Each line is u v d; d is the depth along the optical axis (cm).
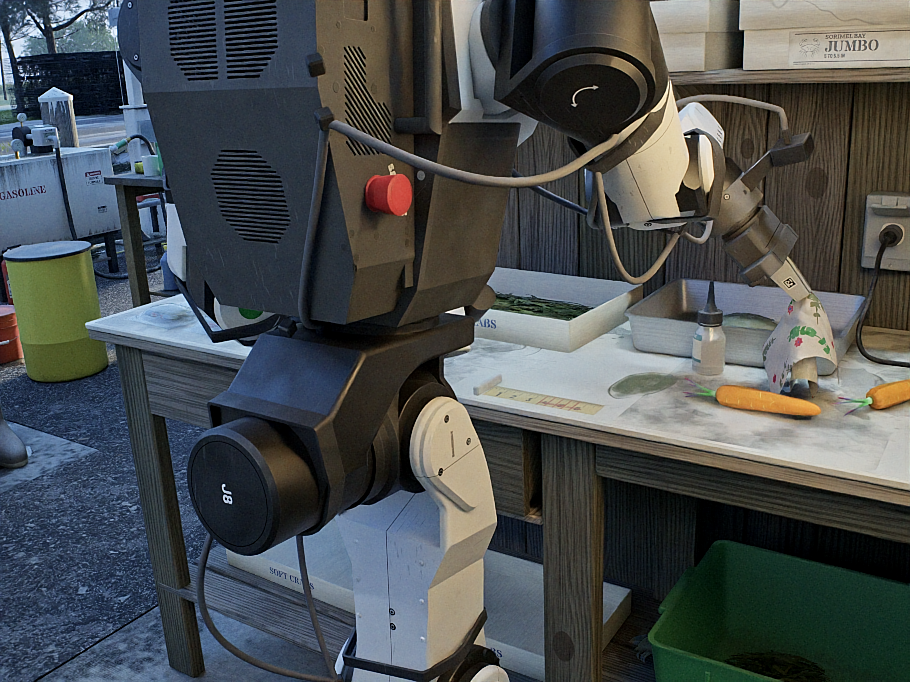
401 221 74.3
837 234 156.6
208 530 78.1
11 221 560.1
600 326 156.4
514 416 128.8
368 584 98.7
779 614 166.5
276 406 77.8
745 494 117.9
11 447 323.8
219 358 161.3
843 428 115.1
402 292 77.9
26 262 393.9
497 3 73.7
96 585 246.3
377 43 68.8
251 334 97.2
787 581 164.6
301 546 96.5
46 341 404.5
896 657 155.9
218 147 72.7
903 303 153.6
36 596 241.9
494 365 145.0
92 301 415.3
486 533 98.5
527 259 192.7
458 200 77.9
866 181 151.6
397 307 78.6
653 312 156.7
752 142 160.3
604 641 172.2
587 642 139.3
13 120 2828.1
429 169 63.7
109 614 232.7
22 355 451.3
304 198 69.8
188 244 80.5
